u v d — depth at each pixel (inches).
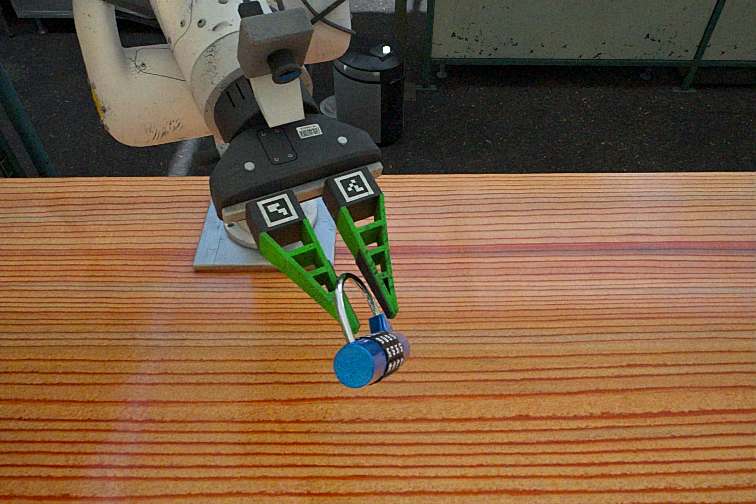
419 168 90.14
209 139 95.60
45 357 25.97
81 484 22.11
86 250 30.42
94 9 15.96
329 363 25.66
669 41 98.08
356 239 13.39
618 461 22.58
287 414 24.02
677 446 22.97
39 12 116.22
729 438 23.18
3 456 22.88
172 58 17.54
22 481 22.21
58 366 25.65
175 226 31.59
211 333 26.79
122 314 27.57
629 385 24.82
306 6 22.18
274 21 12.10
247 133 13.96
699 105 101.35
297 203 13.51
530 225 31.46
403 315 27.42
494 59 101.19
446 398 24.46
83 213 32.34
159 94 17.23
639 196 32.99
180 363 25.71
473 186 33.67
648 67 105.97
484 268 29.38
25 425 23.76
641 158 91.44
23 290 28.61
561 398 24.43
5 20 117.15
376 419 23.84
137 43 117.82
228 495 21.79
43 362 25.80
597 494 21.73
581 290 28.37
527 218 31.83
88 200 33.07
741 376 25.08
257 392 24.72
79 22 16.53
